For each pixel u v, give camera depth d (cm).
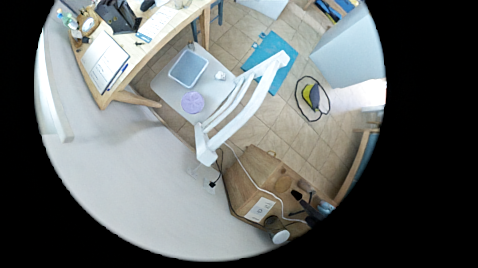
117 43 47.6
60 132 17.3
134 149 43.3
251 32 136.5
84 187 14.3
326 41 105.1
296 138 107.7
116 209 15.9
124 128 49.9
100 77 42.7
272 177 46.2
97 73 43.1
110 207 15.3
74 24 46.3
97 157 24.2
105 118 42.3
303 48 133.8
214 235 25.1
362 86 122.8
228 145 107.3
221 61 126.7
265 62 40.8
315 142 105.6
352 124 108.4
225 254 18.4
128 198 21.2
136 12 52.4
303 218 37.7
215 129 111.1
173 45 131.0
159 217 22.0
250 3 139.9
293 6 153.9
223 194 60.0
